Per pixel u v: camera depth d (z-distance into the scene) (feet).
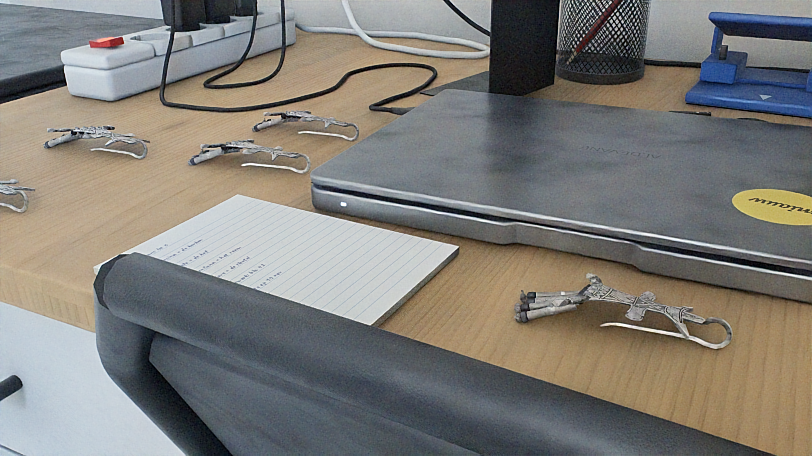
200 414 1.099
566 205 1.279
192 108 2.084
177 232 1.350
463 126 1.678
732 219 1.218
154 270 0.762
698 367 0.988
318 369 0.651
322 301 1.126
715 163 1.446
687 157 1.478
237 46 2.571
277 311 0.687
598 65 2.243
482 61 2.564
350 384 0.636
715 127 1.642
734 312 1.108
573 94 2.176
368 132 1.891
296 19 3.217
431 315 1.112
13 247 1.336
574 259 1.263
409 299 1.154
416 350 0.628
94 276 1.235
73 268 1.262
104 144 1.834
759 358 1.005
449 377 0.600
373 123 1.958
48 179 1.630
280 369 0.678
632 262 1.225
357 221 1.413
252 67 2.533
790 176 1.380
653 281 1.193
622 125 1.666
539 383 0.586
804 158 1.462
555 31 2.204
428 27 2.948
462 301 1.146
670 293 1.159
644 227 1.196
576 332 1.066
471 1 2.826
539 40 2.153
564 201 1.294
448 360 0.615
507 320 1.096
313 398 0.813
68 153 1.779
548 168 1.437
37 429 1.524
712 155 1.486
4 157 1.759
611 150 1.522
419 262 1.233
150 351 0.968
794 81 2.088
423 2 2.917
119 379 1.017
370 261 1.239
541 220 1.248
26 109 2.113
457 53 2.600
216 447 1.198
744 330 1.065
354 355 0.638
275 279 1.189
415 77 2.382
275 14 2.719
